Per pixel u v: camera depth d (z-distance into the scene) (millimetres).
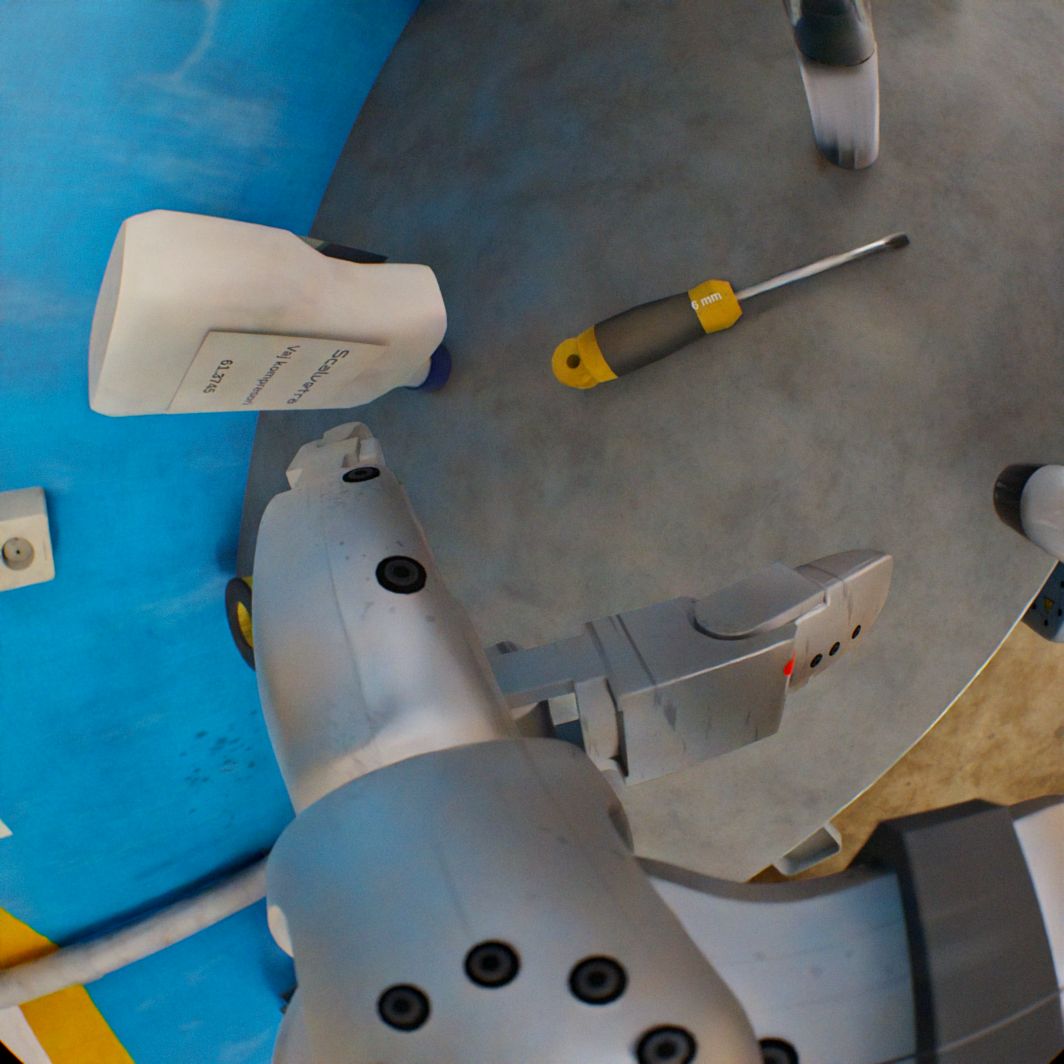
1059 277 129
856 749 225
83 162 209
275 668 66
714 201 228
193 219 140
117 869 646
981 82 116
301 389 243
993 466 172
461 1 287
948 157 148
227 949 854
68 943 546
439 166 327
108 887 636
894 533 207
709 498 260
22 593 346
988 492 175
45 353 276
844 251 196
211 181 317
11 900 375
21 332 245
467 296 329
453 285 334
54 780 453
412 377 321
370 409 400
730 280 233
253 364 197
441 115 318
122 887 680
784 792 251
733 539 255
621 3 219
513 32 269
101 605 450
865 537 215
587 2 231
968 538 184
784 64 181
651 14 212
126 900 708
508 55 276
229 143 304
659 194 244
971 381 172
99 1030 390
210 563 572
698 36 202
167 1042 493
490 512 344
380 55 339
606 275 271
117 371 149
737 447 247
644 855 313
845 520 220
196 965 756
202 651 633
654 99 230
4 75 93
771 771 255
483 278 319
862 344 202
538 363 306
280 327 183
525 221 294
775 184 207
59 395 308
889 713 214
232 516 566
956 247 161
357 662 67
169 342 151
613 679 80
